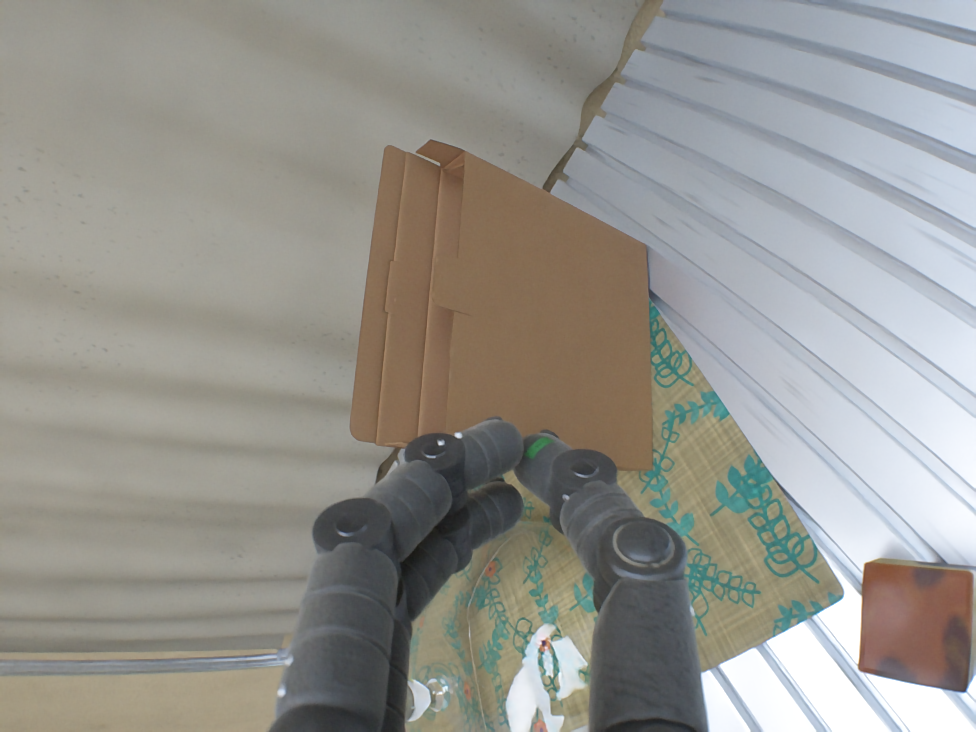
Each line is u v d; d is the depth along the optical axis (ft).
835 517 1.014
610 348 1.362
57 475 1.872
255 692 3.967
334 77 1.513
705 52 1.502
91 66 1.215
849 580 0.966
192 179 1.515
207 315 1.760
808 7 1.240
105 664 2.560
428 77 1.588
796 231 1.198
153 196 1.496
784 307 1.193
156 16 1.227
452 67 1.605
